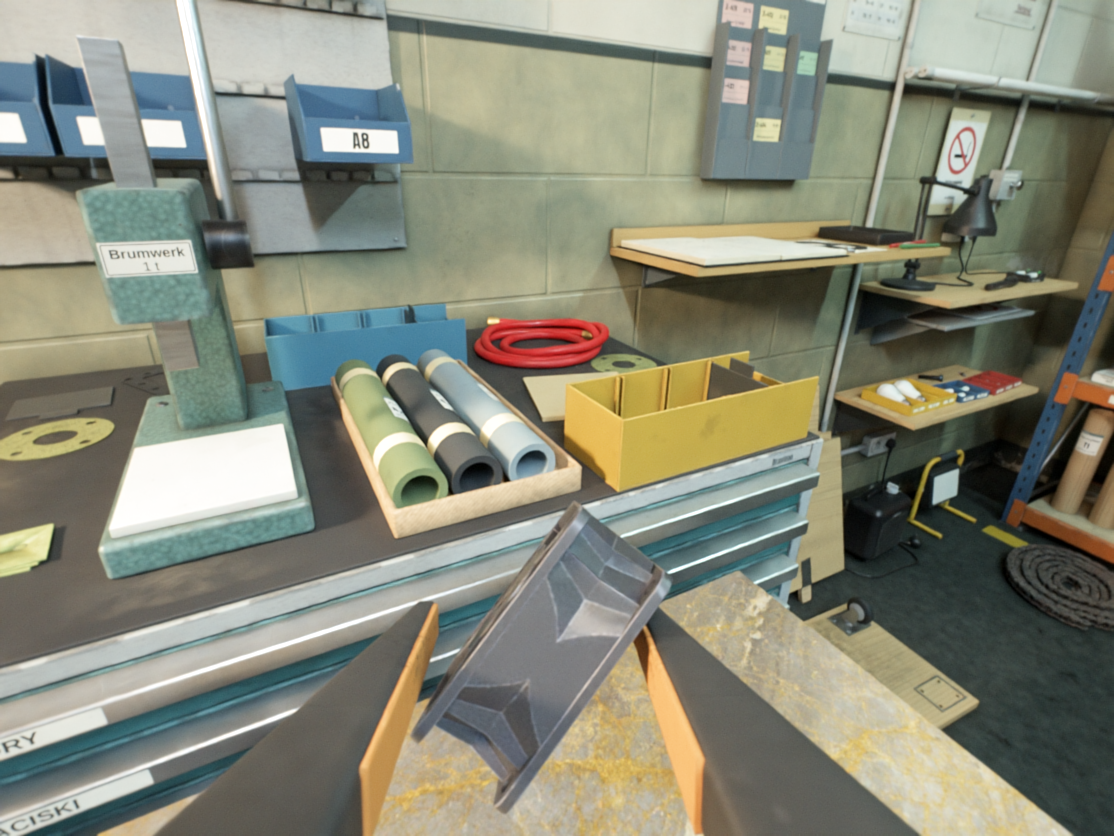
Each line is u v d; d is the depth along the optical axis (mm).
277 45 895
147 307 455
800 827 72
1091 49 1930
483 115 1088
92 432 720
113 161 434
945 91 1667
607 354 1065
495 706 119
